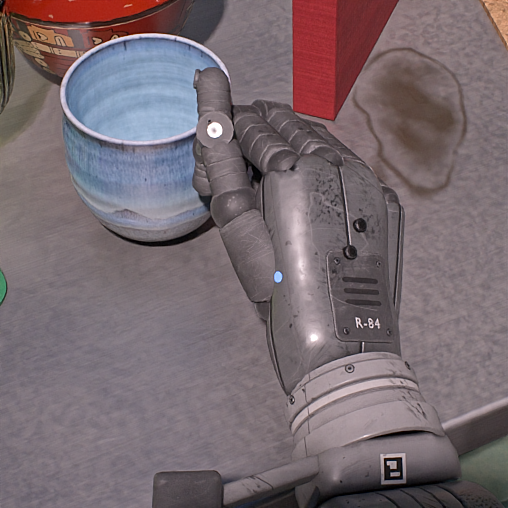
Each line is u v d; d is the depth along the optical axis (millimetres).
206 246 768
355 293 626
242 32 894
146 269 757
